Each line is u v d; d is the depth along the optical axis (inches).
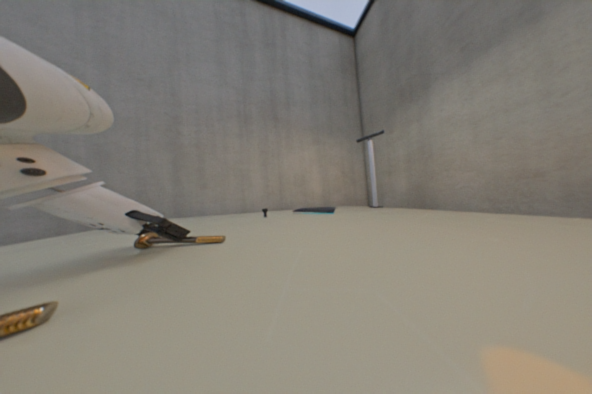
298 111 46.27
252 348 2.66
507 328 2.82
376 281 4.55
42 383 2.26
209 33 39.08
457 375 2.13
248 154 40.83
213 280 5.03
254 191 40.89
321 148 48.28
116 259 7.46
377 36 44.45
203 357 2.54
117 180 31.86
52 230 28.51
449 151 29.44
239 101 40.72
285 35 46.05
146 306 3.89
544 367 2.18
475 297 3.68
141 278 5.39
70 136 29.88
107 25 32.52
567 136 18.03
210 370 2.34
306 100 47.34
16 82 3.09
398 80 38.91
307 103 47.41
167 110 35.33
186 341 2.85
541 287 3.94
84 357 2.63
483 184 25.21
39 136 28.53
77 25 30.97
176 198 35.09
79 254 8.54
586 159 17.07
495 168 23.79
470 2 25.16
